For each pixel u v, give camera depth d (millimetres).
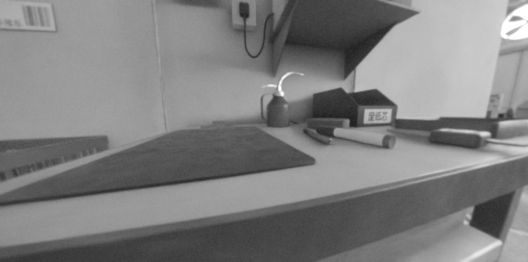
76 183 86
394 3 328
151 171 104
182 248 55
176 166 114
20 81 371
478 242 127
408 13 356
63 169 115
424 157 129
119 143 456
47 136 406
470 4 746
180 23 445
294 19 388
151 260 53
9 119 378
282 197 75
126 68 429
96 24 394
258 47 514
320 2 324
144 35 427
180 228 55
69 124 415
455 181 96
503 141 139
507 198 235
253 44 509
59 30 376
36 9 354
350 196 74
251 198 75
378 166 112
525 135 209
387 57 659
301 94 583
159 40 439
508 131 183
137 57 432
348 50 577
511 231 801
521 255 662
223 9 468
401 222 88
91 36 396
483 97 909
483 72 868
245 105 536
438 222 150
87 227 55
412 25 667
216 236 58
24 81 374
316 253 73
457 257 115
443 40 734
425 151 147
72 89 404
